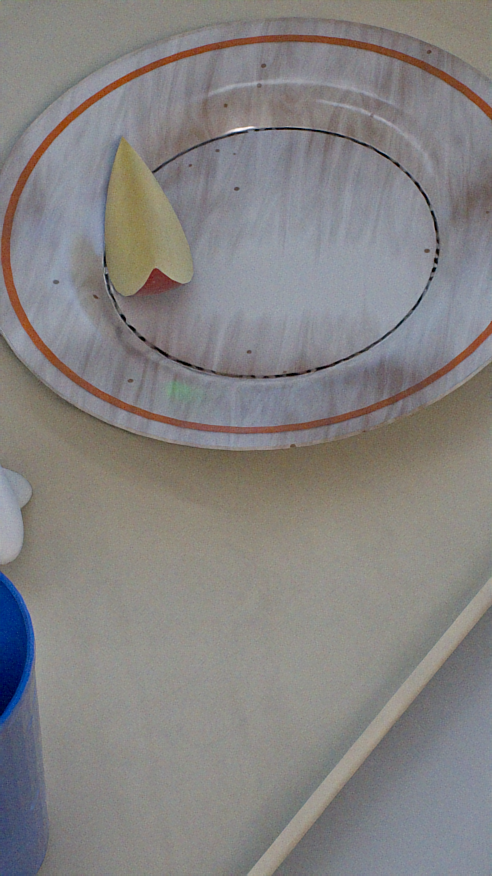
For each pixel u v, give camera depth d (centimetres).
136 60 82.8
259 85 82.1
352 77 81.7
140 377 73.8
